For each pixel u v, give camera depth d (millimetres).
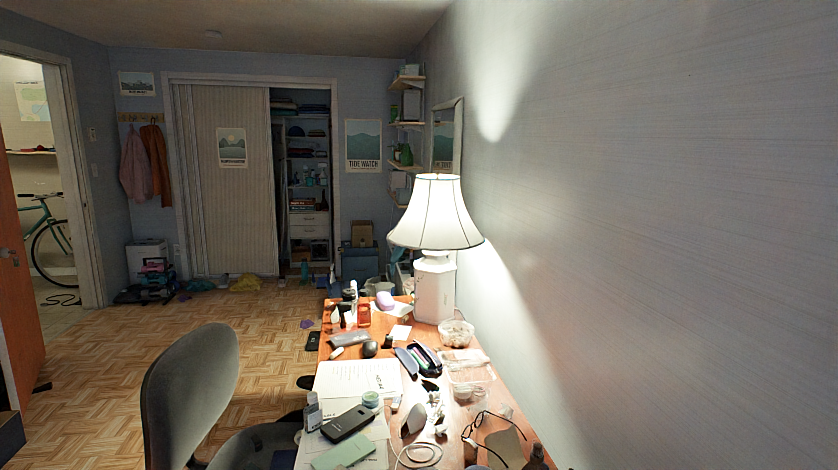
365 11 2585
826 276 528
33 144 4163
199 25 3005
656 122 813
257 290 4143
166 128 4003
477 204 1948
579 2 1073
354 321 1816
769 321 601
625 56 900
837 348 518
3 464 1940
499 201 1664
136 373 2698
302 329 3342
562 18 1158
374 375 1403
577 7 1082
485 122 1815
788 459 578
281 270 4754
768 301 602
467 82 2074
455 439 1125
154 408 1126
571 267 1134
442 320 1810
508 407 1215
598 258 1010
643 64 846
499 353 1694
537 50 1312
